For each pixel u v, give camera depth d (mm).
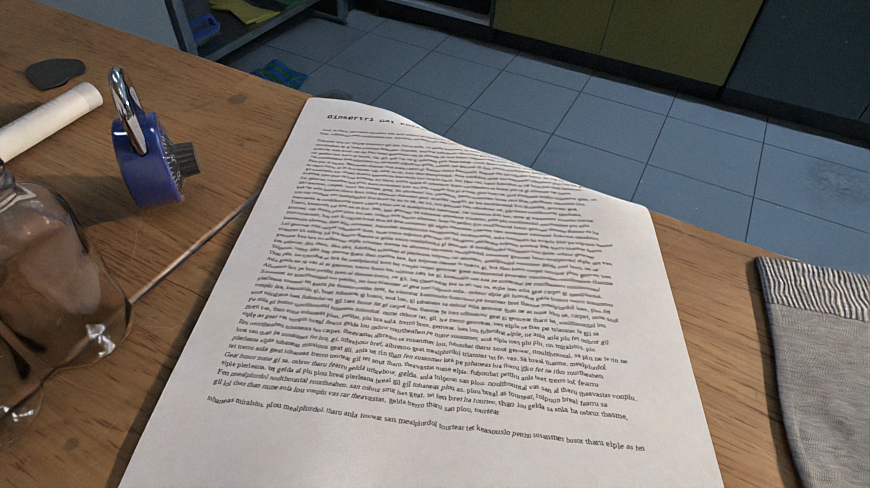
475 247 266
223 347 223
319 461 191
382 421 202
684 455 195
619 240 270
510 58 2265
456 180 301
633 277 254
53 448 194
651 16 1917
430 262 258
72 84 368
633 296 246
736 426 204
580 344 227
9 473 188
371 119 343
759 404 211
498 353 224
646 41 1979
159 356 221
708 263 262
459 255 262
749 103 1994
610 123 1937
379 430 200
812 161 1799
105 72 380
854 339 229
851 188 1704
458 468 191
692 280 254
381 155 317
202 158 313
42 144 320
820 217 1606
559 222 279
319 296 242
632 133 1895
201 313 234
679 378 217
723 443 199
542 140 1857
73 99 330
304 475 187
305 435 197
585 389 213
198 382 211
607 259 261
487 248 266
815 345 227
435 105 2001
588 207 286
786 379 216
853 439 198
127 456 192
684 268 260
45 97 356
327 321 233
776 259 261
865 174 1755
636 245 268
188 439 195
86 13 1430
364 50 2293
